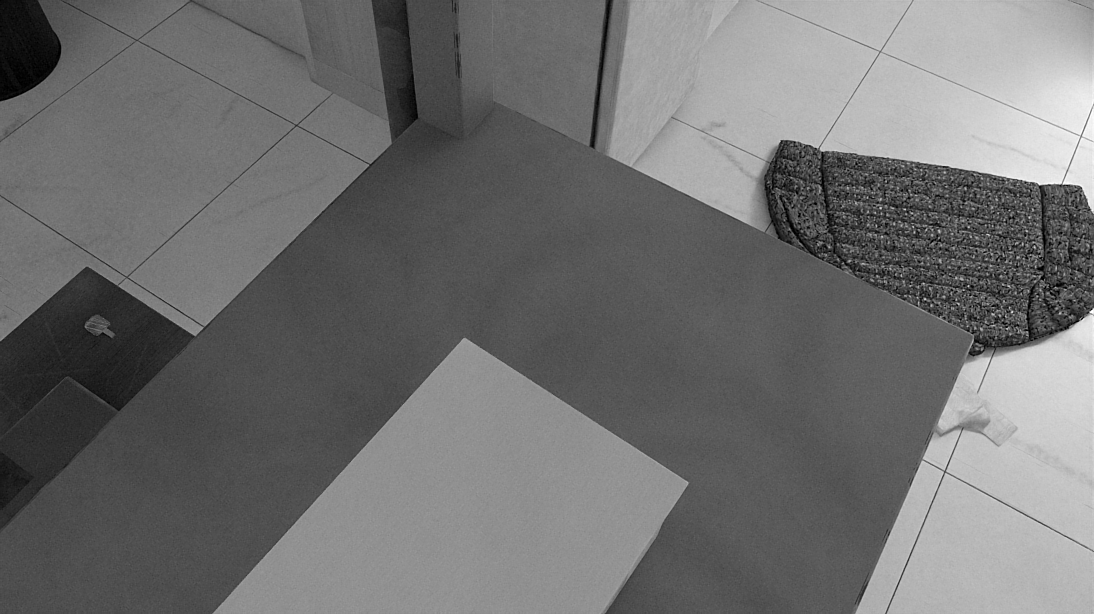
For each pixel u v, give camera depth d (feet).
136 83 8.148
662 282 1.404
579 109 6.641
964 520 6.137
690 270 1.419
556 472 1.023
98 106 7.973
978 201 7.642
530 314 1.362
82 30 8.515
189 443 1.225
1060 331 7.030
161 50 8.399
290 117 7.982
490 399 1.071
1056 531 6.120
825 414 1.287
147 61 8.311
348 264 1.400
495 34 6.564
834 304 1.394
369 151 7.793
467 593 0.944
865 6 9.151
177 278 6.989
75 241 7.148
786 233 7.305
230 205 7.408
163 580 1.122
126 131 7.819
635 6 5.812
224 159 7.681
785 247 1.452
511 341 1.335
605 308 1.373
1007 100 8.467
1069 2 9.336
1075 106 8.461
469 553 0.968
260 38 8.538
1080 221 7.570
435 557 0.964
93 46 8.398
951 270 7.213
